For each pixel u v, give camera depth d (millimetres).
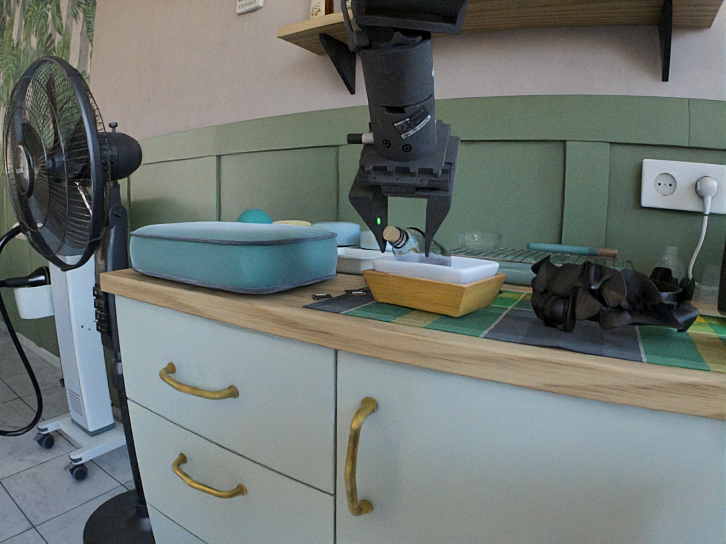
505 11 655
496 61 764
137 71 1334
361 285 587
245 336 513
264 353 501
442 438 398
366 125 917
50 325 2205
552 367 318
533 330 383
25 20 2085
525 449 357
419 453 413
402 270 451
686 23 558
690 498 283
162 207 1335
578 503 336
